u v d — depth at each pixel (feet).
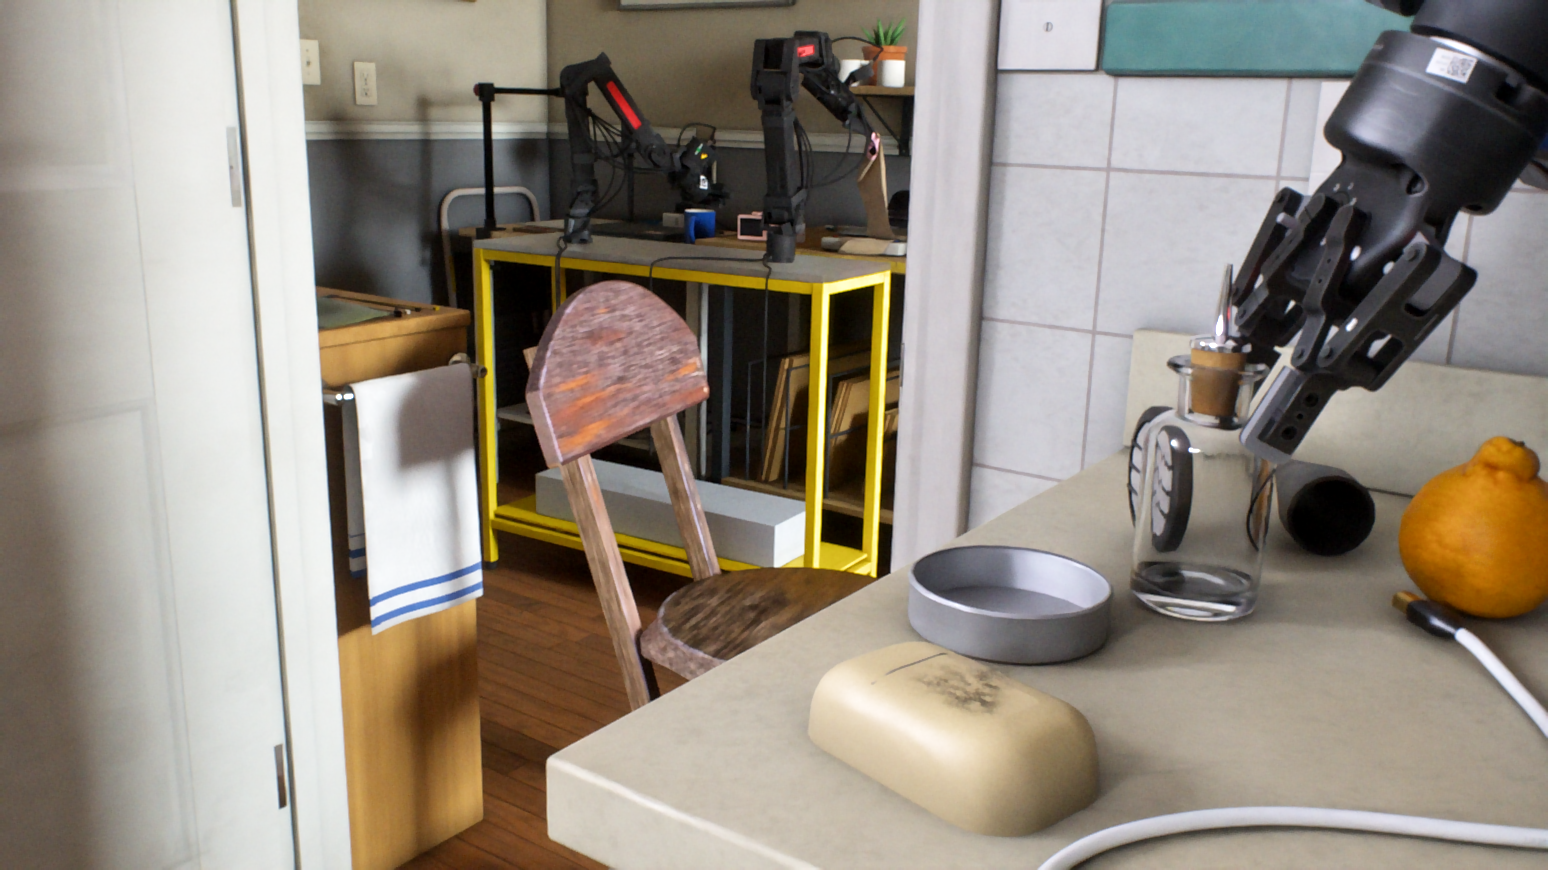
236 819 5.055
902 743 1.362
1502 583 1.815
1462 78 1.592
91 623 4.417
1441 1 1.647
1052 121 2.827
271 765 5.163
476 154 12.867
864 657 1.491
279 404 5.063
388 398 5.557
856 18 11.242
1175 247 2.723
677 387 6.255
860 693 1.423
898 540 3.233
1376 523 2.332
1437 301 1.583
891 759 1.372
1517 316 2.381
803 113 11.738
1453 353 2.455
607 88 9.508
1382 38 1.693
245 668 4.984
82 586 4.368
